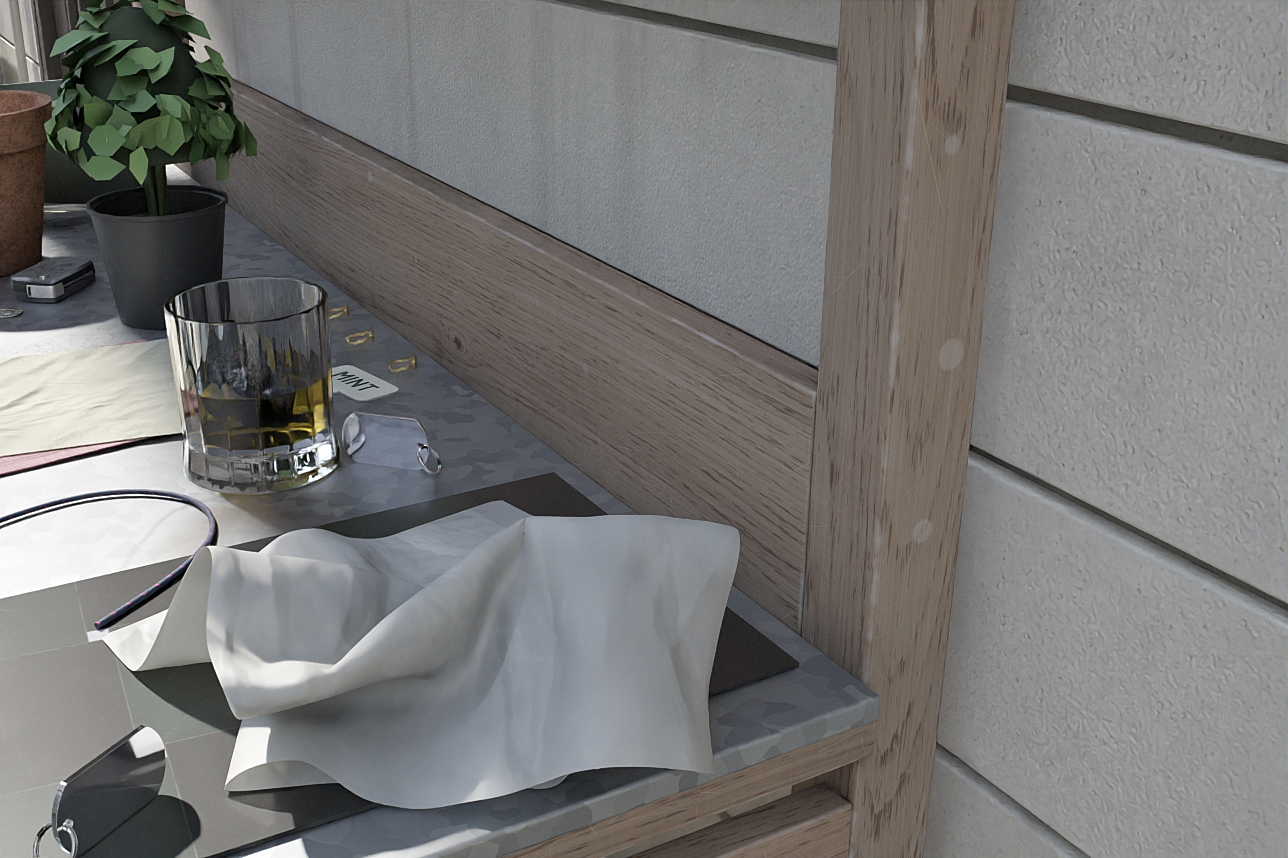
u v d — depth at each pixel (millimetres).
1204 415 497
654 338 669
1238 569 497
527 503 717
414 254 913
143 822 482
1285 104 446
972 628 627
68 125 919
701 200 750
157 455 772
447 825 489
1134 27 491
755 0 675
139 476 747
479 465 766
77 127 936
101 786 469
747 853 574
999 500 597
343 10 1154
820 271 673
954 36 485
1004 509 595
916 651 585
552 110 874
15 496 723
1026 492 583
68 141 909
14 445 772
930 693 599
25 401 832
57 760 513
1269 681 494
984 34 491
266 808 491
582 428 752
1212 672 515
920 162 496
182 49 922
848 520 564
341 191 1012
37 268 1037
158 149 910
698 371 640
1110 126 511
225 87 933
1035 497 579
